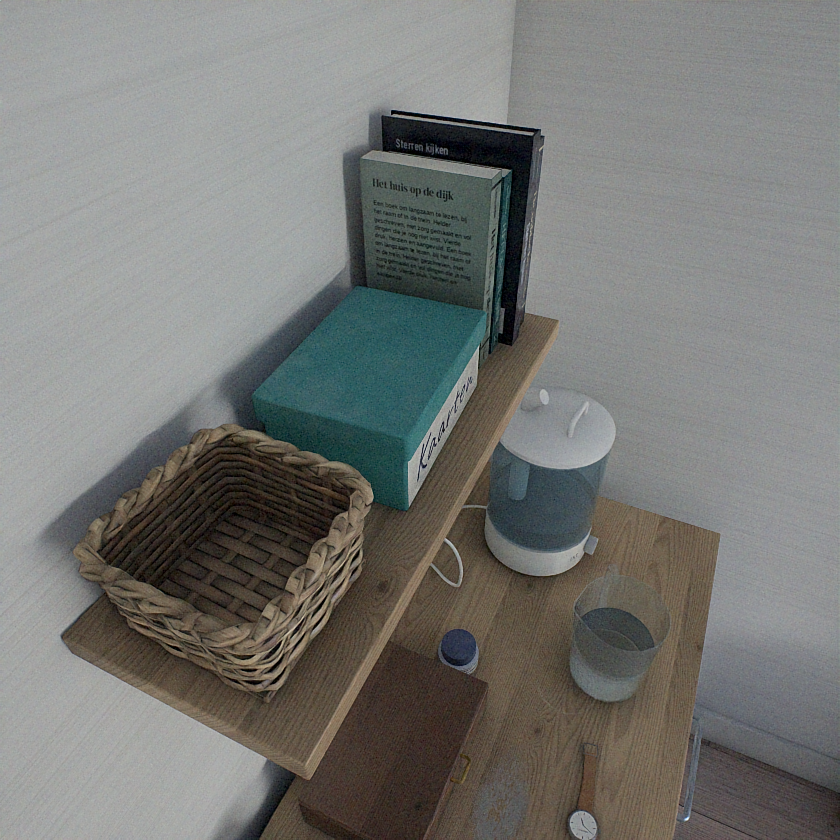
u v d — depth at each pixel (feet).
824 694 4.743
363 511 1.406
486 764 2.936
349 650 1.439
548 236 3.572
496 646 3.382
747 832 5.074
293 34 1.634
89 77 1.162
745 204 3.053
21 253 1.138
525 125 3.273
